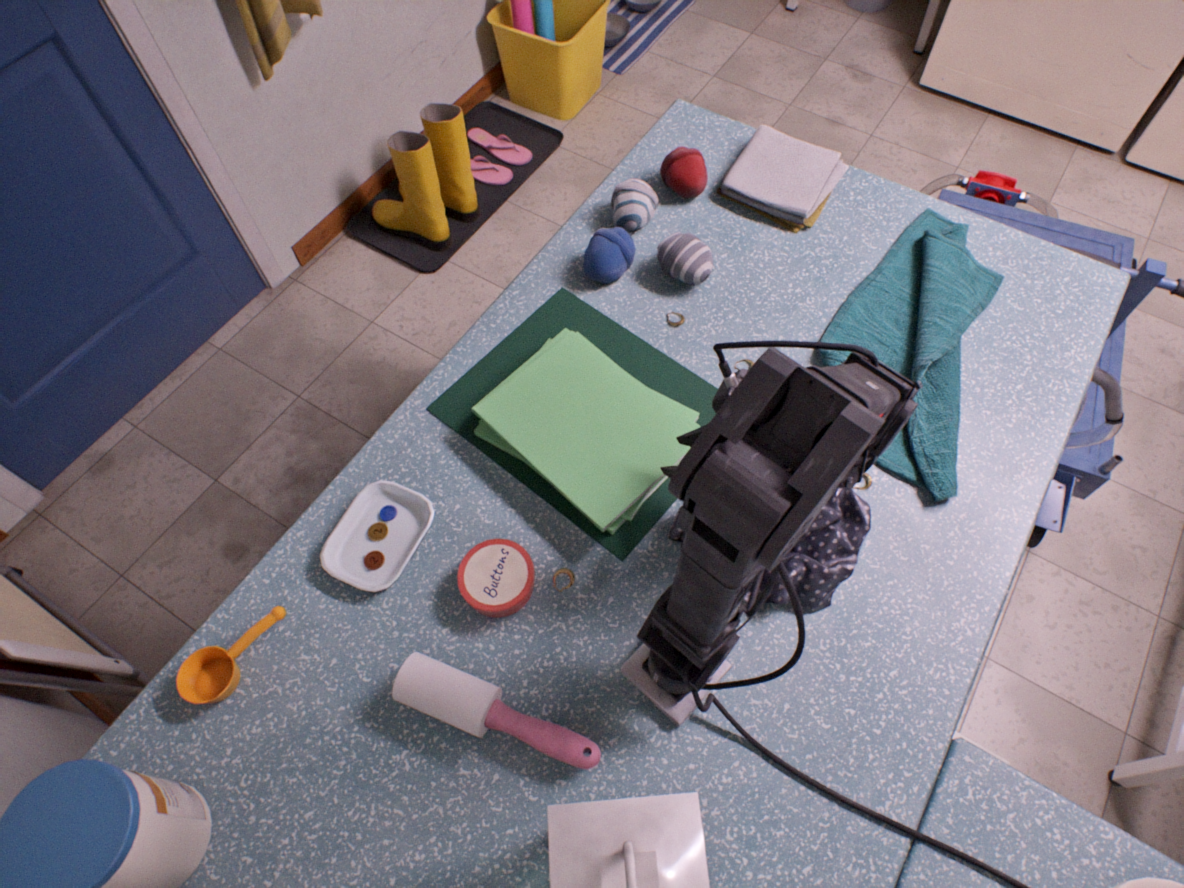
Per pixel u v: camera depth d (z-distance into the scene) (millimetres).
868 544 893
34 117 1526
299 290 2266
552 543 896
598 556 887
